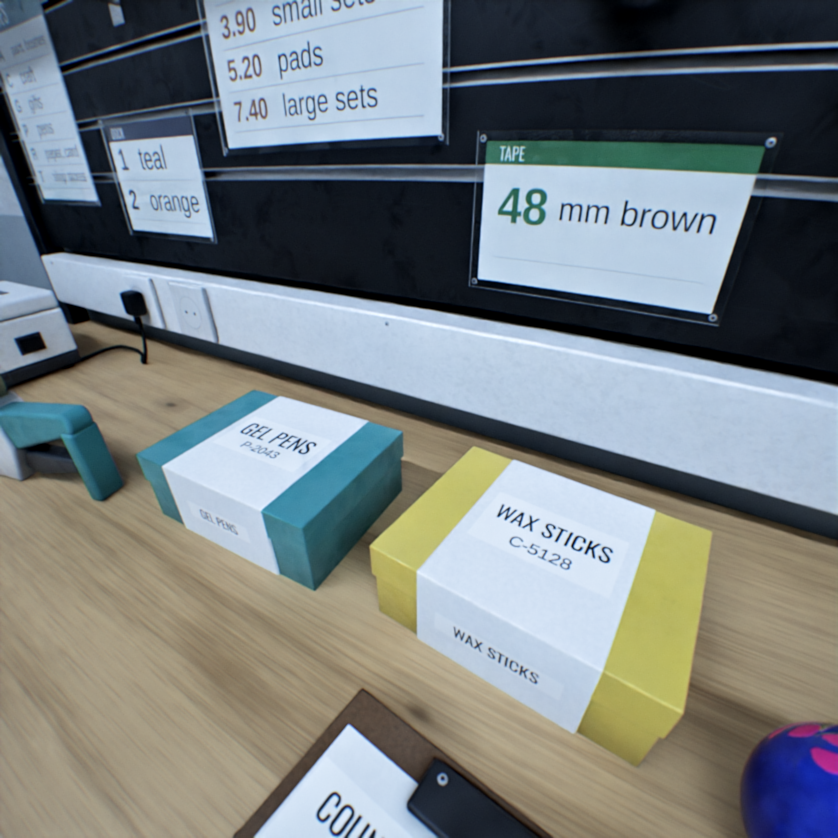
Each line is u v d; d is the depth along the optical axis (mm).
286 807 225
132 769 242
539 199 373
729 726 262
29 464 459
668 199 326
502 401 455
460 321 462
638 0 281
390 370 514
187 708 273
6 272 1180
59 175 736
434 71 367
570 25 306
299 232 524
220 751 252
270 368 747
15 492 455
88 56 568
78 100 622
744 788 204
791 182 295
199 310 638
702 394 353
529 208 381
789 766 187
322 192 482
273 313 573
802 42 252
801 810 174
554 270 394
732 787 234
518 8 317
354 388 664
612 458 500
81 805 226
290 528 319
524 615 251
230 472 367
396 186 435
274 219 535
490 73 359
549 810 228
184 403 631
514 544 298
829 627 319
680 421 372
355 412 608
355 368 542
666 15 278
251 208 545
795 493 348
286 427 429
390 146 419
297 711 273
